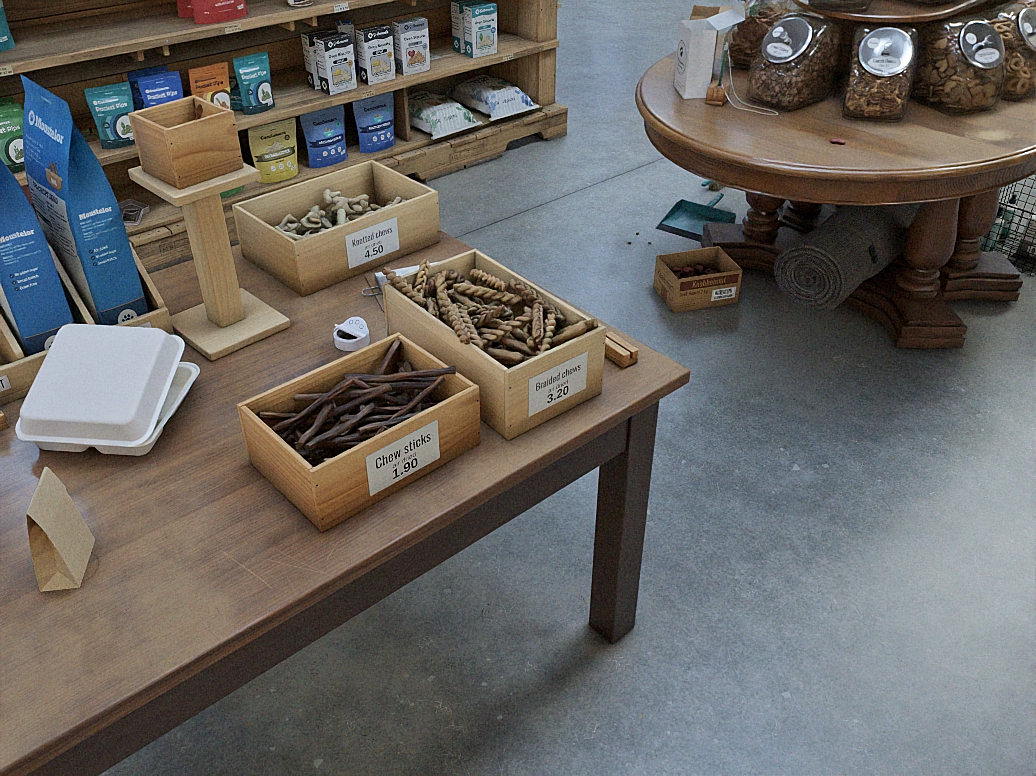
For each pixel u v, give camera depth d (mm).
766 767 1811
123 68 3452
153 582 1258
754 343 3024
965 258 3159
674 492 2444
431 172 4065
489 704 1922
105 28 3179
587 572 2216
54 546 1209
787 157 2331
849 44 2760
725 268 3267
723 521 2357
